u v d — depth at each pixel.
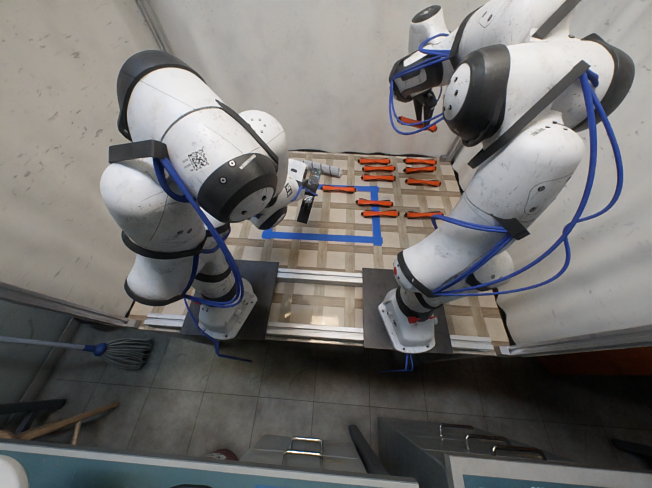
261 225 0.647
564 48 0.269
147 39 0.850
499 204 0.317
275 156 0.328
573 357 1.176
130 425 1.234
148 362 1.391
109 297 0.754
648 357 0.909
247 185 0.247
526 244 0.751
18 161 0.514
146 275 0.427
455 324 0.810
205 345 1.442
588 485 0.516
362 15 0.799
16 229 0.521
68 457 0.526
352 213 1.066
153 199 0.263
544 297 0.683
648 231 0.462
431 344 0.725
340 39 0.861
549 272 0.670
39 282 0.568
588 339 0.525
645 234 0.465
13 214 0.517
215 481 0.507
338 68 0.941
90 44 0.656
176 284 0.463
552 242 0.661
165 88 0.235
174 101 0.233
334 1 0.775
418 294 0.585
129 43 0.769
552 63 0.263
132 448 1.186
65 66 0.594
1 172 0.492
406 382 1.345
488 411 1.275
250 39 0.876
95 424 1.236
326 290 0.872
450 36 0.414
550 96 0.264
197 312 0.781
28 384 1.263
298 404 1.287
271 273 0.857
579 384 1.344
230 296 0.684
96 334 1.472
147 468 0.518
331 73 0.957
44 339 1.323
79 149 0.636
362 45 0.871
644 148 0.471
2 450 0.532
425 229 1.021
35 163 0.542
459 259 0.405
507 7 0.301
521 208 0.307
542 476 0.523
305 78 0.986
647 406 1.291
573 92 0.272
